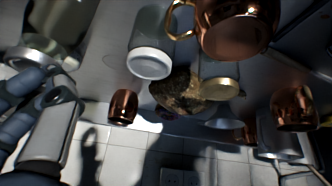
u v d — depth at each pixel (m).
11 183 0.058
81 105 0.103
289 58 0.322
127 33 0.324
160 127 0.697
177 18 0.281
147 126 0.687
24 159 0.070
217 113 0.553
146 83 0.501
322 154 0.840
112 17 0.293
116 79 0.498
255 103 0.545
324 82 0.402
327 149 0.858
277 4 0.158
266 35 0.169
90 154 0.621
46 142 0.075
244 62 0.365
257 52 0.192
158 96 0.426
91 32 0.332
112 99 0.532
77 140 0.631
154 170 0.646
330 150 0.860
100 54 0.394
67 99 0.094
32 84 0.109
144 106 0.680
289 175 0.741
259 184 0.713
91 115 0.657
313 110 0.395
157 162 0.660
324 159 0.831
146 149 0.674
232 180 0.695
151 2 0.259
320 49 0.311
